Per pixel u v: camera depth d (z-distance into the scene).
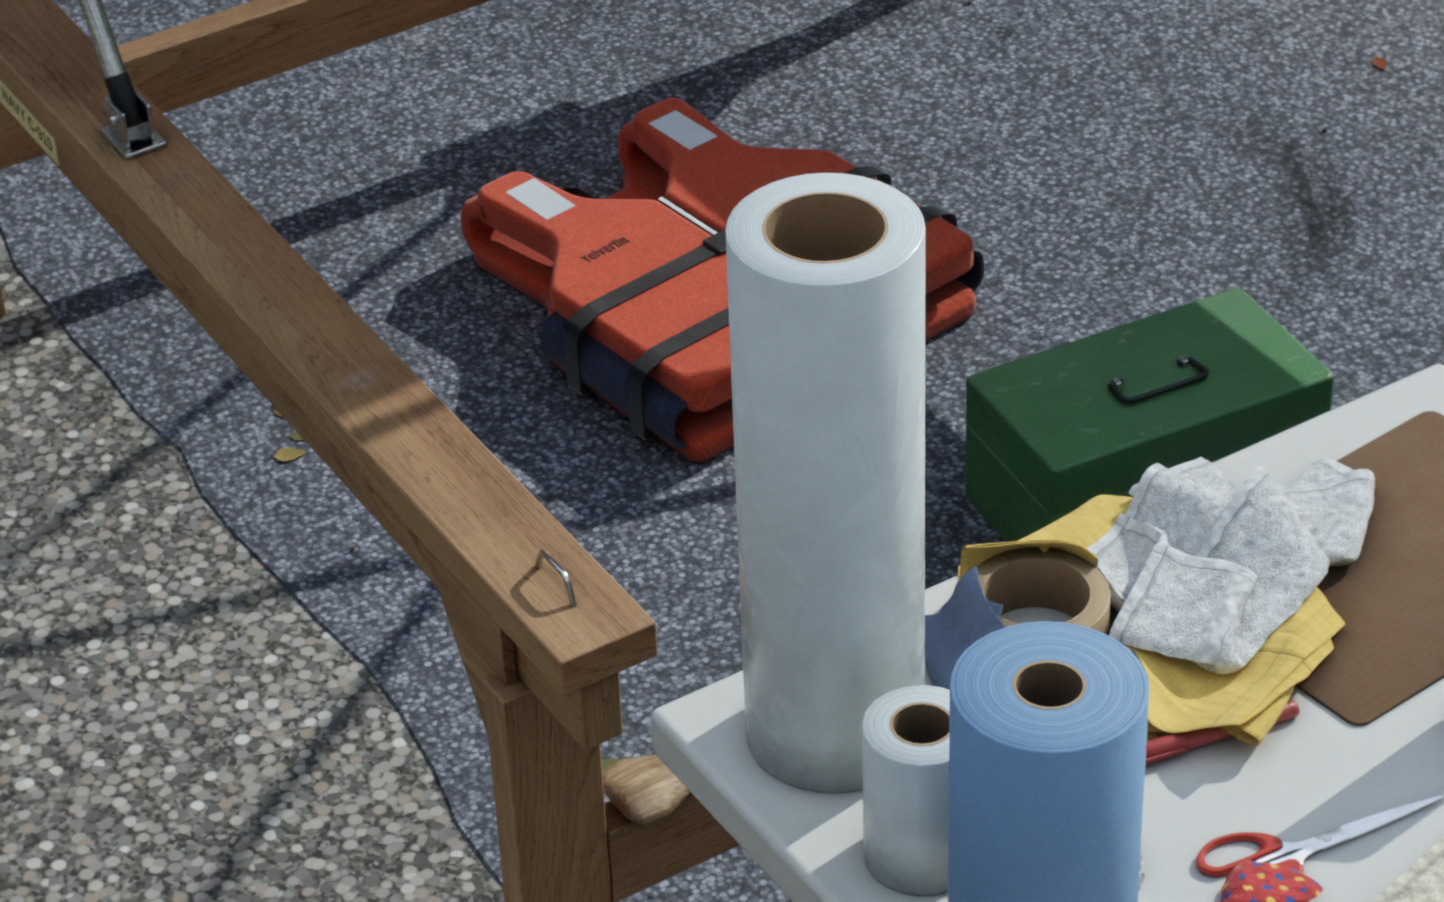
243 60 4.358
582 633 2.924
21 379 4.269
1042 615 2.739
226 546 4.011
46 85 3.609
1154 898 2.501
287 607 3.925
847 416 2.383
